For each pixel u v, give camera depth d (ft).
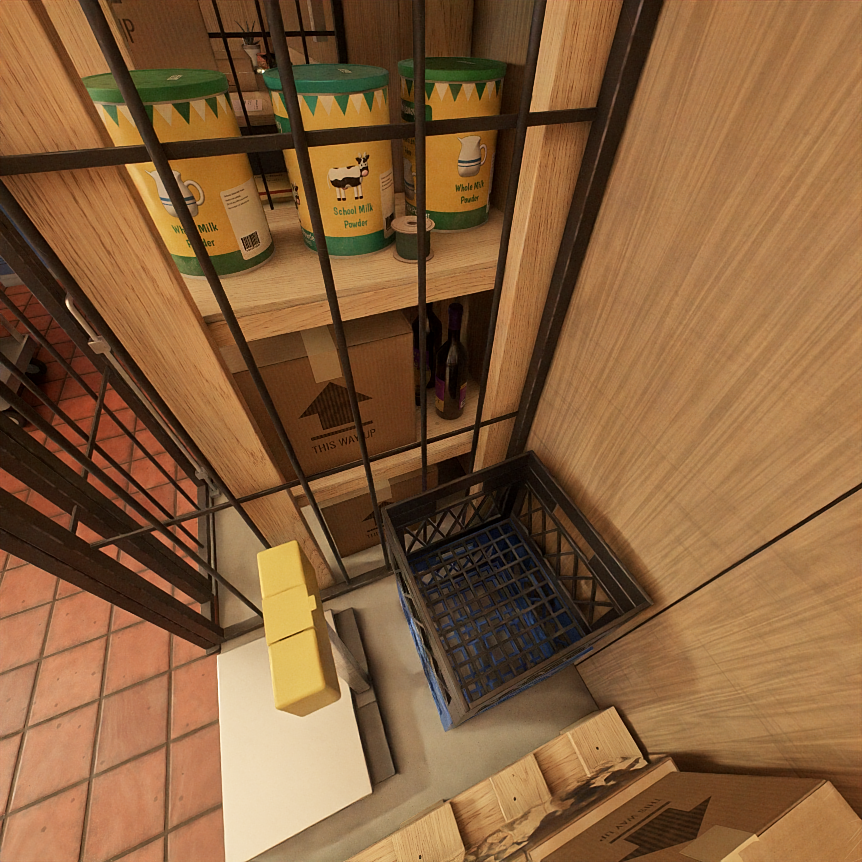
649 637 2.245
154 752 2.926
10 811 2.712
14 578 3.778
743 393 1.357
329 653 1.659
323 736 2.842
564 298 1.994
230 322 1.442
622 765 2.225
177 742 2.965
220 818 2.695
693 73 1.218
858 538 1.166
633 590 2.002
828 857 1.059
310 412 2.368
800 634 1.415
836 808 1.123
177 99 1.338
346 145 1.589
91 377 5.733
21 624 3.505
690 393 1.549
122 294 1.315
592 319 1.936
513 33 1.878
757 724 1.710
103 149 1.024
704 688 1.950
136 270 1.282
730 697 1.809
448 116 1.763
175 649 3.382
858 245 0.987
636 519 2.059
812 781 1.190
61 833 2.641
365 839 2.633
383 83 1.553
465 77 1.661
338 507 3.236
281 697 1.353
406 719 3.069
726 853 1.069
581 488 2.453
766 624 1.530
